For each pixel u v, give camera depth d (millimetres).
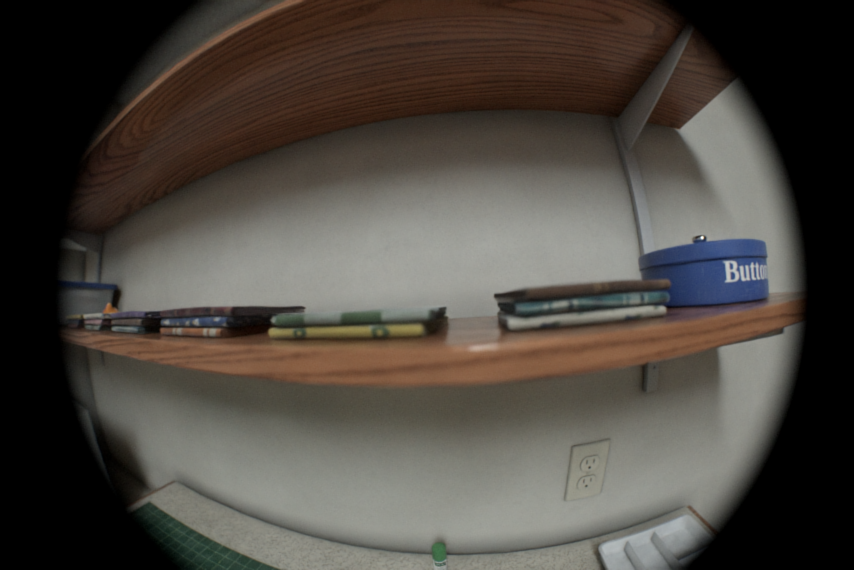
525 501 382
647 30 173
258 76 252
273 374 147
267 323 257
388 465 411
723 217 350
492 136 409
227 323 199
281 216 446
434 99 366
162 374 483
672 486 344
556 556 325
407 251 418
